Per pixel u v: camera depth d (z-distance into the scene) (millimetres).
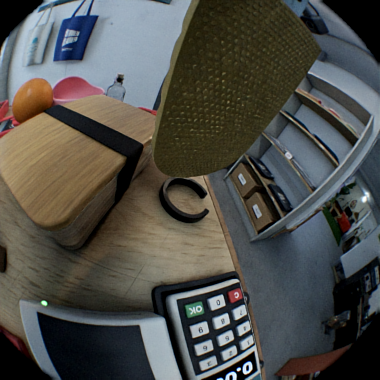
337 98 645
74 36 388
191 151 112
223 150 124
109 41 582
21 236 75
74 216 66
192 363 51
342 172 728
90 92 240
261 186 1563
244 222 1582
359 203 3768
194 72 55
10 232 67
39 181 61
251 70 57
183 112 76
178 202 197
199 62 50
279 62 51
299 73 56
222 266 157
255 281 1115
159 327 60
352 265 1274
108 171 91
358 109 409
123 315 70
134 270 118
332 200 4958
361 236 2397
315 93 931
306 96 861
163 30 614
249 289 1036
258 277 1157
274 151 1584
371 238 962
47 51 381
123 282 106
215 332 78
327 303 1087
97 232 126
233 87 67
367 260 875
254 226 1420
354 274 1083
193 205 204
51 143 82
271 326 775
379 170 976
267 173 1517
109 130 119
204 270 145
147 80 932
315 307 1004
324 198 957
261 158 1776
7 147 54
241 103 80
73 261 96
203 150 116
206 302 97
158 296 97
